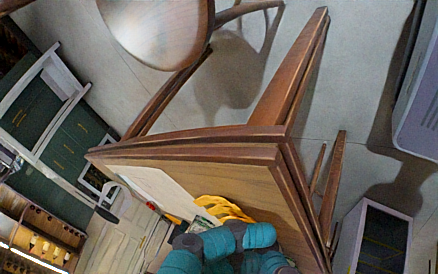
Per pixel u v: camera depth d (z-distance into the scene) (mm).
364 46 608
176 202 468
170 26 368
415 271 2298
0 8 138
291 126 355
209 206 371
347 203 1624
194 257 153
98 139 2055
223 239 184
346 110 905
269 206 254
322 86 851
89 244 2533
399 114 542
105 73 1274
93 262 2606
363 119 901
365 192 1391
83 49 1061
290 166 211
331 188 882
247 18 685
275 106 320
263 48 792
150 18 355
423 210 1234
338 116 957
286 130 178
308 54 399
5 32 790
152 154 267
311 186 1100
